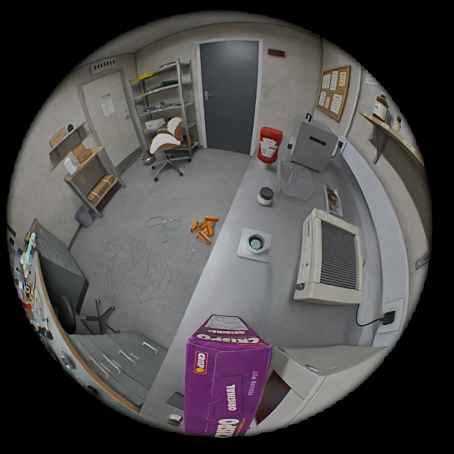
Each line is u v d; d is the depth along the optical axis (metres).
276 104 1.195
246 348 0.066
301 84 0.782
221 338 0.090
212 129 1.892
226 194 1.592
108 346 0.326
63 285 0.588
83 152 0.971
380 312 0.103
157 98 1.492
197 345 0.067
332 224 0.265
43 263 0.369
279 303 0.254
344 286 0.191
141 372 0.284
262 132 0.385
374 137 0.211
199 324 0.236
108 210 1.541
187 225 1.378
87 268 1.072
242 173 1.805
